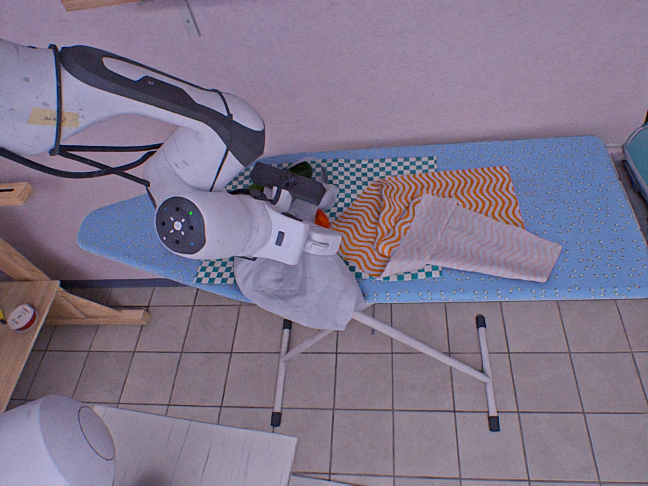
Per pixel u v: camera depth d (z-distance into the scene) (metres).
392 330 1.269
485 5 0.934
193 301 1.930
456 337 1.673
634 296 0.750
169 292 1.974
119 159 1.371
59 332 1.936
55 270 1.951
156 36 1.036
